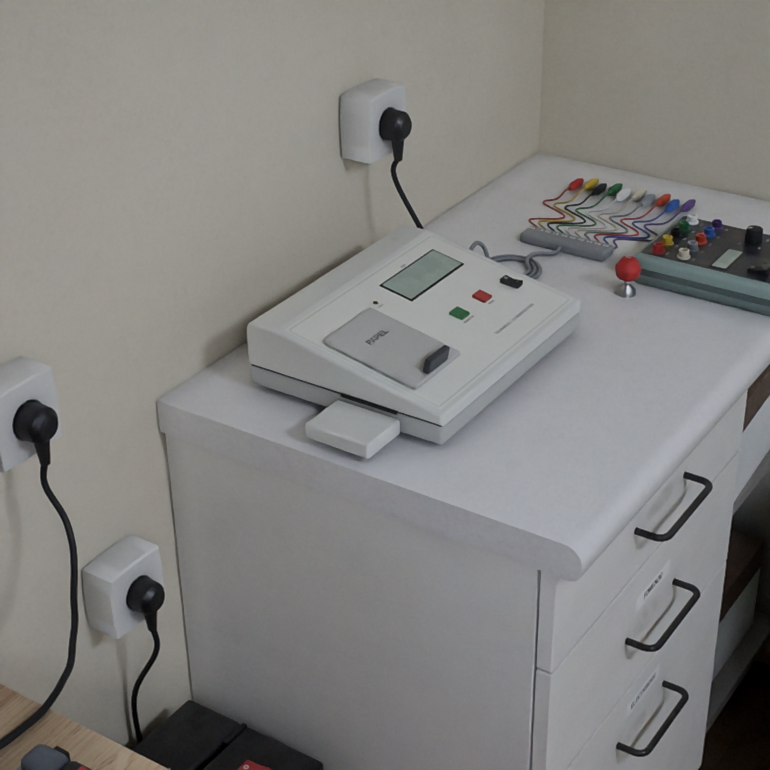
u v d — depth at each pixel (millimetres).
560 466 1510
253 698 1788
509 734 1561
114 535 1643
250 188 1683
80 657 1650
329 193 1821
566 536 1405
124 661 1722
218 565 1714
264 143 1682
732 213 2054
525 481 1487
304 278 1824
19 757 1247
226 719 1747
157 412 1649
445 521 1469
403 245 1775
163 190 1556
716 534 1859
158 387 1638
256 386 1660
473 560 1481
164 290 1602
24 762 1151
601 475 1494
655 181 2158
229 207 1659
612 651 1635
